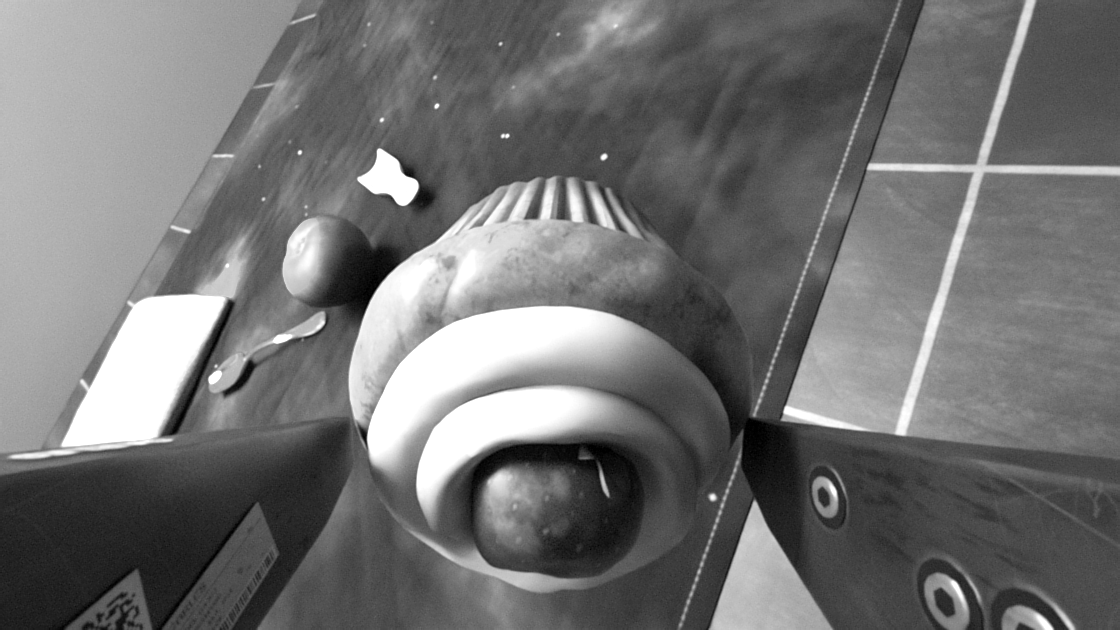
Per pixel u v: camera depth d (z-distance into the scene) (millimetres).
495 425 80
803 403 220
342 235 388
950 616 60
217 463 72
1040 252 195
